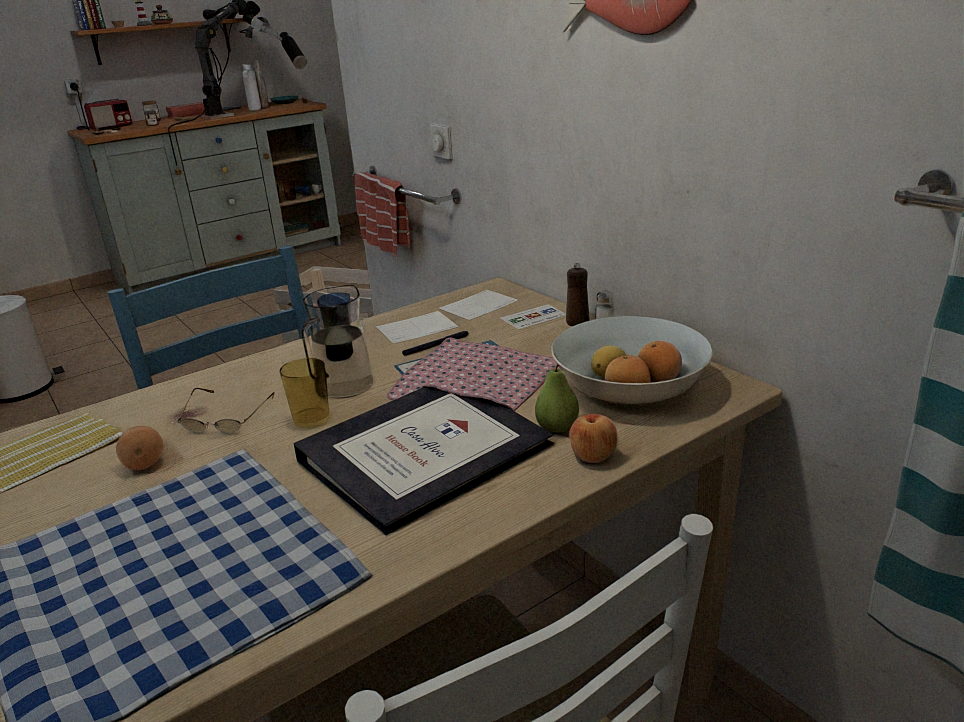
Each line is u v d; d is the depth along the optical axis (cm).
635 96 137.0
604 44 139.1
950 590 106.9
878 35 100.6
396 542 99.5
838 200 112.1
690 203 134.4
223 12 403.0
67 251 423.1
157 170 398.3
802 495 134.2
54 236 416.9
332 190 459.1
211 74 403.3
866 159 106.9
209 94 407.5
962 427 96.3
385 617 90.3
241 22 437.9
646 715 90.6
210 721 85.3
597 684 79.3
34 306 411.7
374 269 246.6
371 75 210.2
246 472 115.1
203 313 386.6
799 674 148.2
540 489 108.0
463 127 182.7
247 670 82.0
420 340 156.6
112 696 79.3
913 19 96.6
